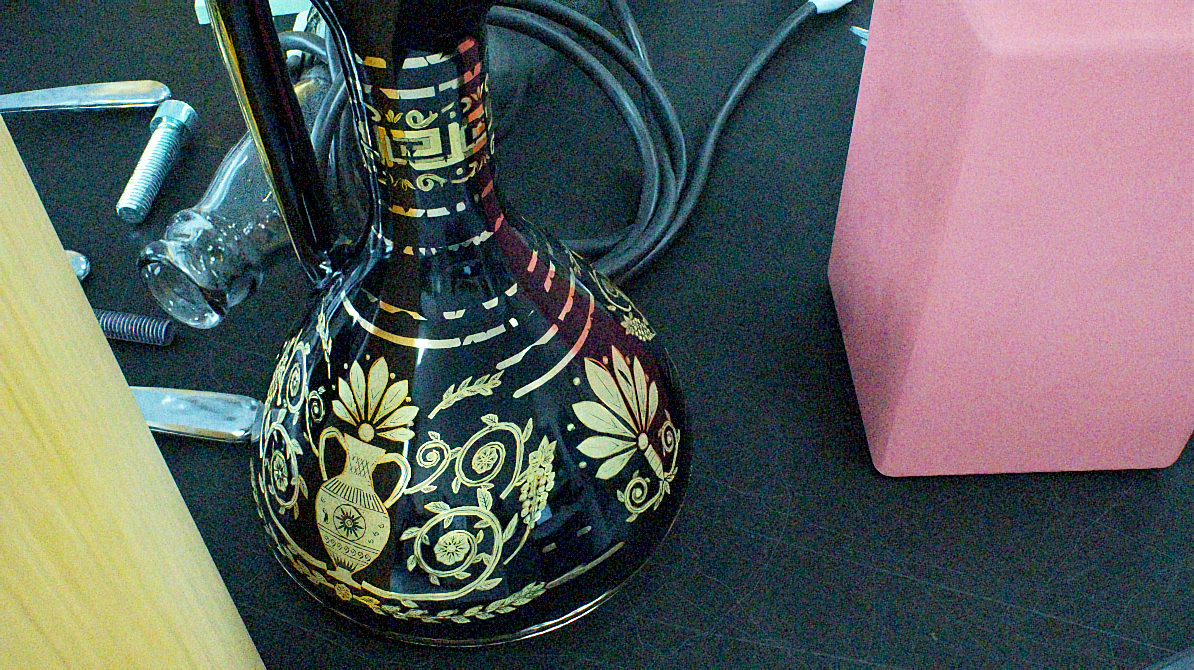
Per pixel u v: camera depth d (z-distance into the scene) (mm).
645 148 344
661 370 257
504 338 219
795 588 257
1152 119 199
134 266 340
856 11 438
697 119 388
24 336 134
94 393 153
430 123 191
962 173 209
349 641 250
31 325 136
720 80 405
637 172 368
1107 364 246
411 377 218
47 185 370
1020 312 234
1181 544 263
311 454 230
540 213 354
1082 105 197
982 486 276
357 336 222
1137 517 269
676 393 261
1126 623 249
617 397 236
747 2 444
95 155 381
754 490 277
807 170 367
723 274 332
